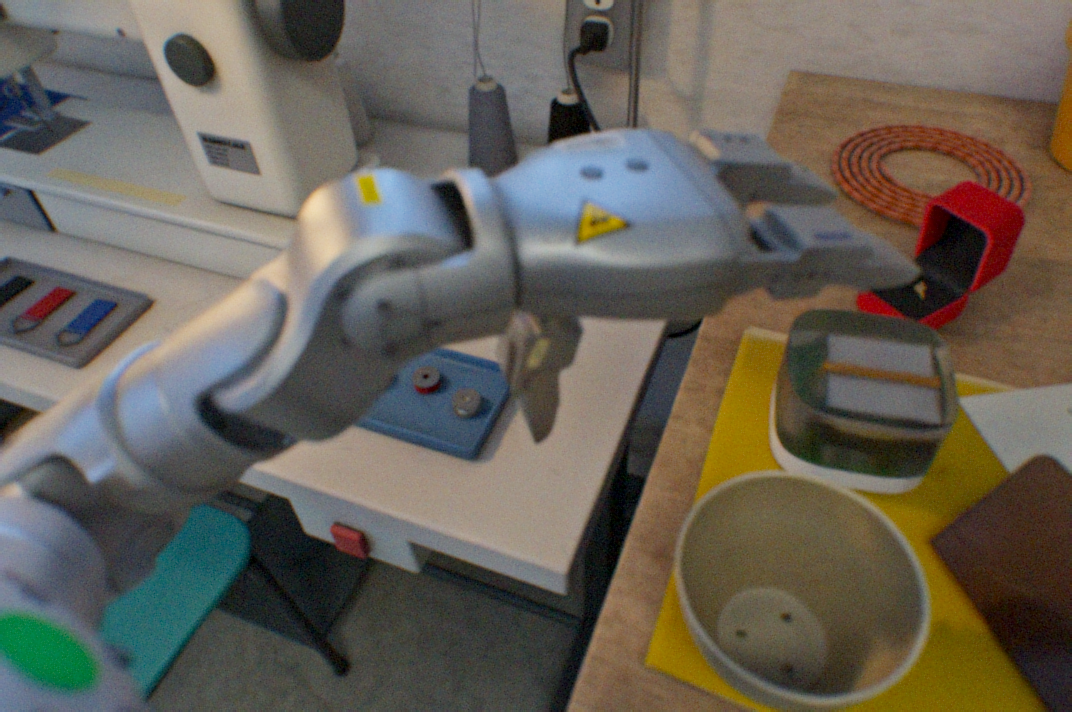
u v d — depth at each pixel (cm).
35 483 28.5
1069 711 31.1
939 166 63.9
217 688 124.0
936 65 73.5
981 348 48.6
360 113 95.8
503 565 56.7
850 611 34.0
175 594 87.2
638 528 40.2
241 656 127.7
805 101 72.8
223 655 127.9
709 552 34.8
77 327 73.5
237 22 59.1
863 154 64.8
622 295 25.1
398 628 130.1
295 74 66.0
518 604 126.3
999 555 34.5
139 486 27.5
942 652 34.8
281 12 58.4
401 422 63.9
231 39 59.9
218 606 126.4
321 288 23.1
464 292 23.9
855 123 69.5
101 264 81.7
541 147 95.7
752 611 36.0
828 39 75.6
